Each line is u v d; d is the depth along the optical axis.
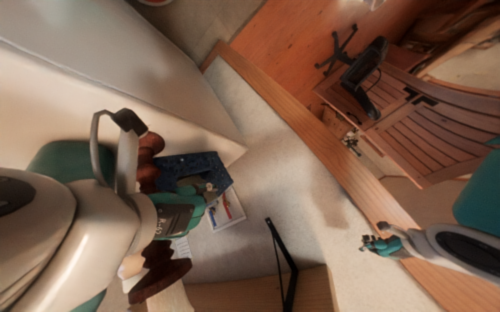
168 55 0.427
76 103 0.113
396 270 0.242
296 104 0.438
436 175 1.004
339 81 1.667
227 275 0.530
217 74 0.784
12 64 0.078
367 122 1.417
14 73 0.081
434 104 1.070
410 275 0.230
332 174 0.348
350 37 1.168
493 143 0.108
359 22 1.121
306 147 0.418
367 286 0.266
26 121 0.103
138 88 0.172
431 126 1.069
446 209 1.111
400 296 0.233
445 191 1.309
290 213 0.418
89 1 0.213
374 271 0.265
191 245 0.708
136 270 0.303
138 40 0.291
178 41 0.718
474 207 0.112
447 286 0.199
